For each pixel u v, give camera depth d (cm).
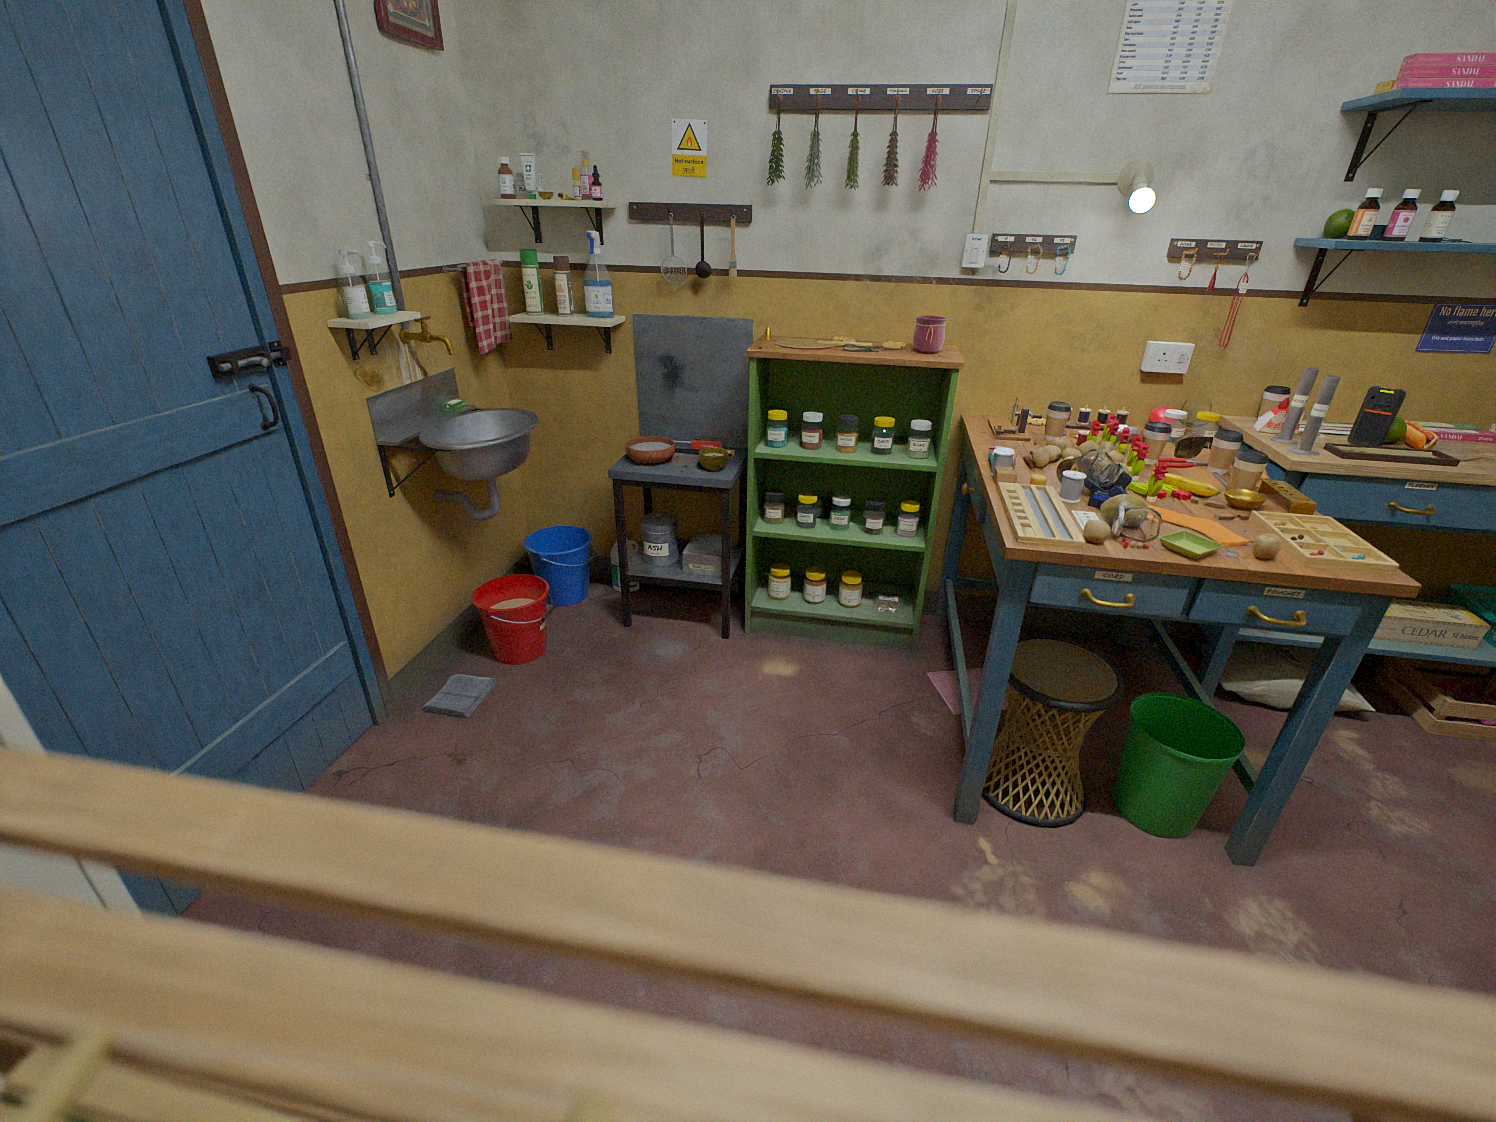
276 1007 22.8
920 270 213.8
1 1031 22.8
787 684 226.5
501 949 144.0
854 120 199.3
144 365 130.1
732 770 191.3
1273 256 196.0
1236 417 214.5
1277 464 185.9
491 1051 21.7
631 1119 20.2
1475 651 198.9
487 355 240.8
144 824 29.2
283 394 159.5
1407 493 177.3
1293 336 203.9
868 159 203.0
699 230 220.0
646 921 25.8
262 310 151.9
